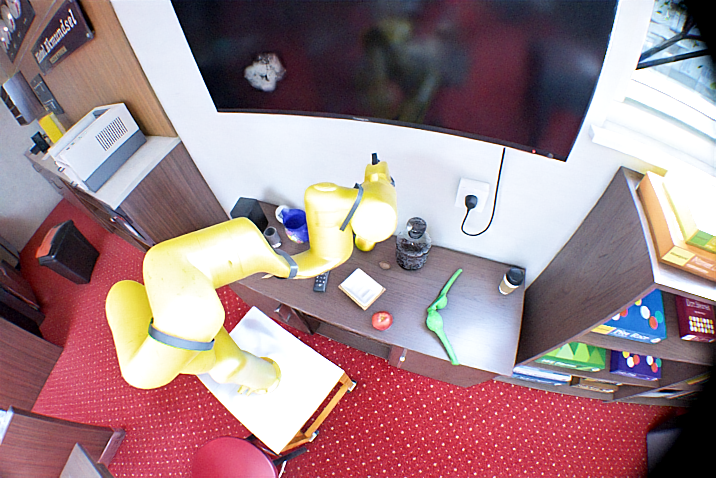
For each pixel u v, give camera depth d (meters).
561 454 0.683
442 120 0.538
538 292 0.786
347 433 1.041
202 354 0.469
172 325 0.262
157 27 0.720
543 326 0.662
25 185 2.447
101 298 1.774
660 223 0.269
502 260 0.884
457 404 1.019
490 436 0.874
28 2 0.728
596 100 0.367
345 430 1.052
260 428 0.676
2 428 0.466
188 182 1.323
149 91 0.988
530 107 0.413
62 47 0.924
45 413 1.144
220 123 1.000
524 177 0.609
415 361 0.926
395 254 0.996
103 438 0.951
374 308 0.883
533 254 0.784
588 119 0.406
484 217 0.782
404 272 0.944
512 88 0.407
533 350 0.668
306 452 1.006
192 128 1.105
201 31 0.597
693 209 0.199
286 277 0.422
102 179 1.067
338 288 0.955
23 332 1.187
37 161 1.806
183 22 0.589
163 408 1.206
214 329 0.298
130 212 1.057
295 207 1.236
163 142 1.190
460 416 0.978
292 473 0.943
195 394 1.253
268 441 0.647
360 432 1.034
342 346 1.327
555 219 0.641
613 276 0.383
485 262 0.896
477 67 0.414
